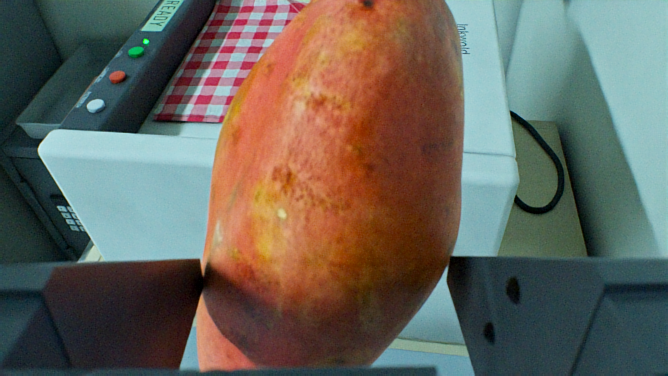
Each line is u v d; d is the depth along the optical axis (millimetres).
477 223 385
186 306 148
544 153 721
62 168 408
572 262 84
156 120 488
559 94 799
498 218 378
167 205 424
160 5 564
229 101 496
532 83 982
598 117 627
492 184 355
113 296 97
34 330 71
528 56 1032
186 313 148
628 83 546
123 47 505
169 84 529
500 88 424
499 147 374
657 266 77
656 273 75
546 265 93
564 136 759
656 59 487
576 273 82
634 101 529
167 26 530
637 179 510
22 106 1285
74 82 1261
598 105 630
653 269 76
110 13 1303
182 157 384
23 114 1103
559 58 812
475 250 409
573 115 723
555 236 620
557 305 89
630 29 550
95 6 1295
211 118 481
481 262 133
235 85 513
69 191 429
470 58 456
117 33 1344
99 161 396
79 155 396
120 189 417
